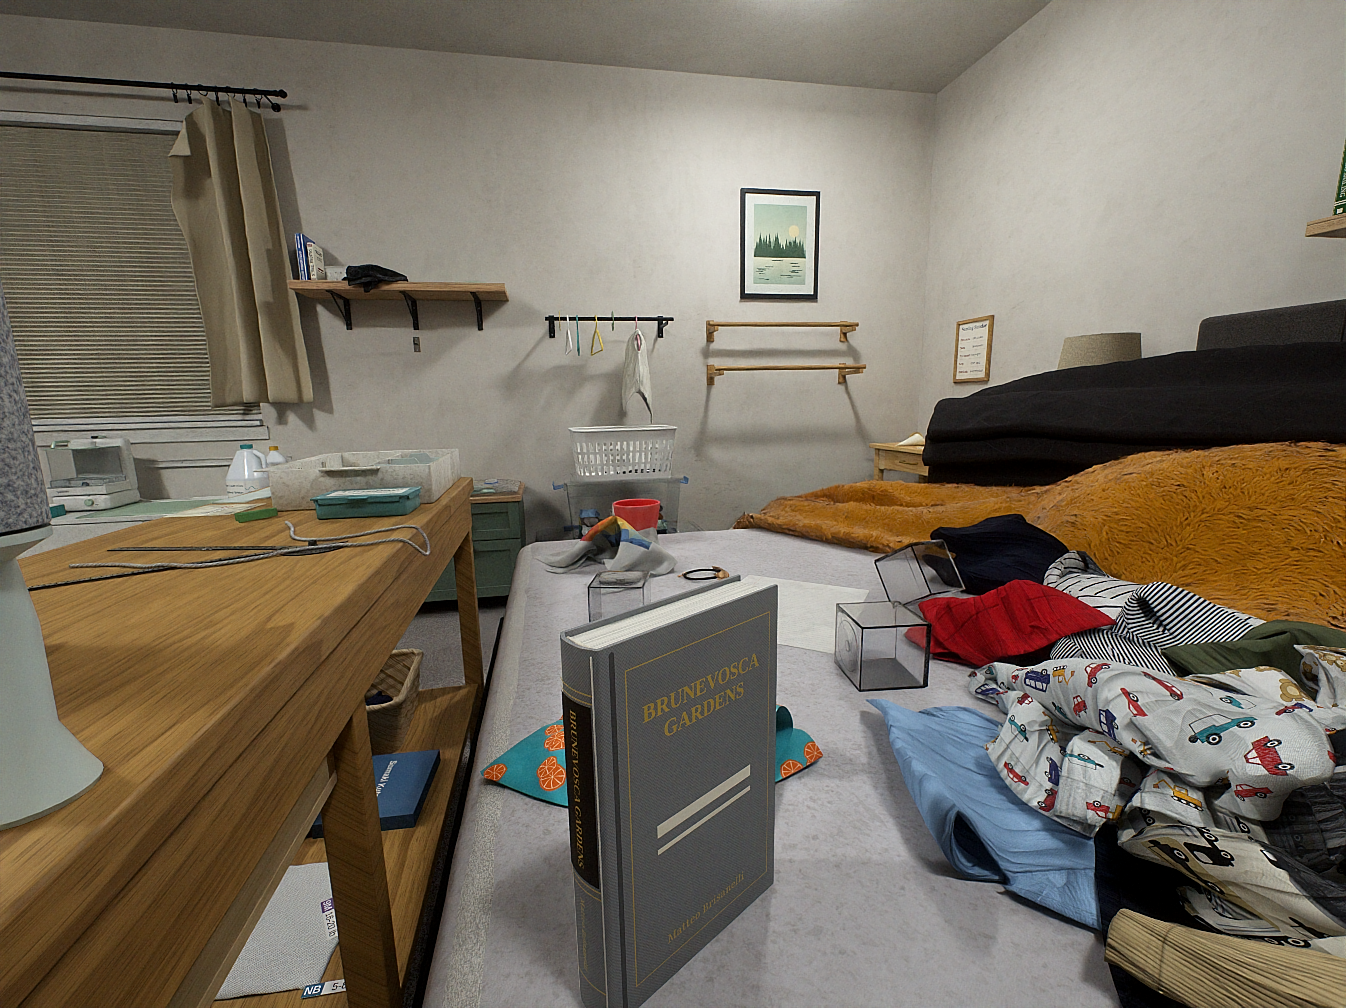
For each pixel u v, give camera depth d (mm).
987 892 380
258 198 2421
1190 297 1871
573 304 2829
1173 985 290
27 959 198
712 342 2990
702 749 322
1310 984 260
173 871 278
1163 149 1926
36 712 242
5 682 233
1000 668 626
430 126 2585
